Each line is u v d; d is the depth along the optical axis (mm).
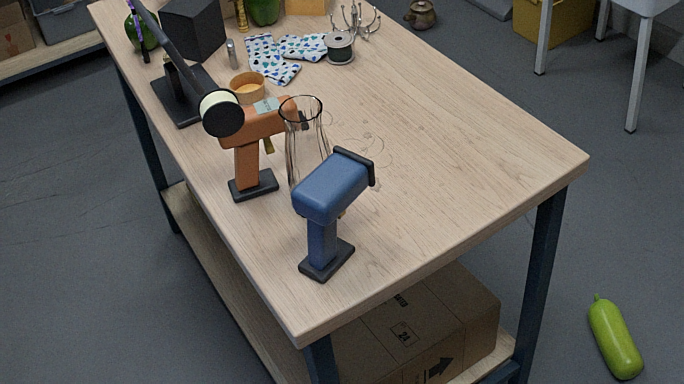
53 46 2963
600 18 2942
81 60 3172
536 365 1661
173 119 1288
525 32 3048
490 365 1467
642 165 2288
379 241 1011
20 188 2394
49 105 2861
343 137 1232
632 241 1997
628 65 2818
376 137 1226
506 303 1856
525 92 2725
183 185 2089
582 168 1133
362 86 1364
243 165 1080
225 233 1044
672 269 1876
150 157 2001
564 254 1990
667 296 1793
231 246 1023
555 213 1190
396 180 1126
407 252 988
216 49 1517
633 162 2308
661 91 2640
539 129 1206
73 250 2121
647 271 1886
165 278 2016
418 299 1422
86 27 3037
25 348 1765
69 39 3009
